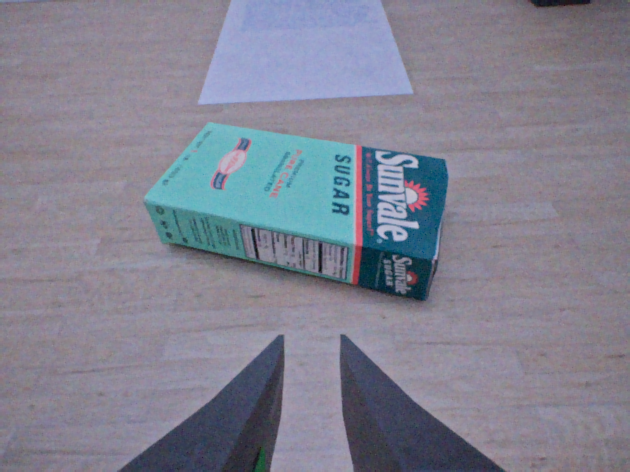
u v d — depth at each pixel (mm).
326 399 209
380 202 246
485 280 254
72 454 197
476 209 296
